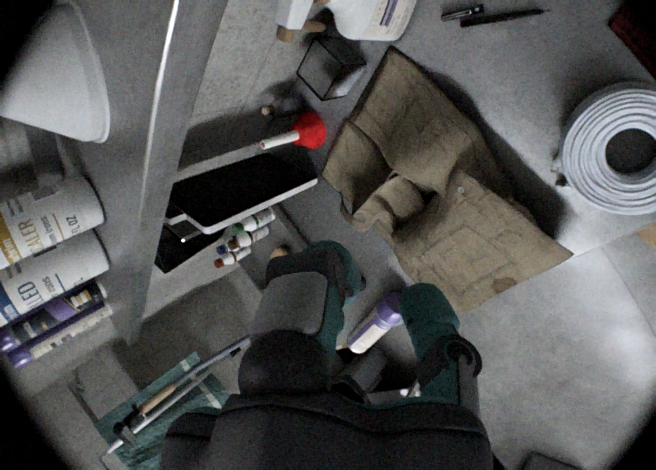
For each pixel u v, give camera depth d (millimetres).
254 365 76
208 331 2060
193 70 170
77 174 359
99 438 1467
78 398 1295
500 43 430
